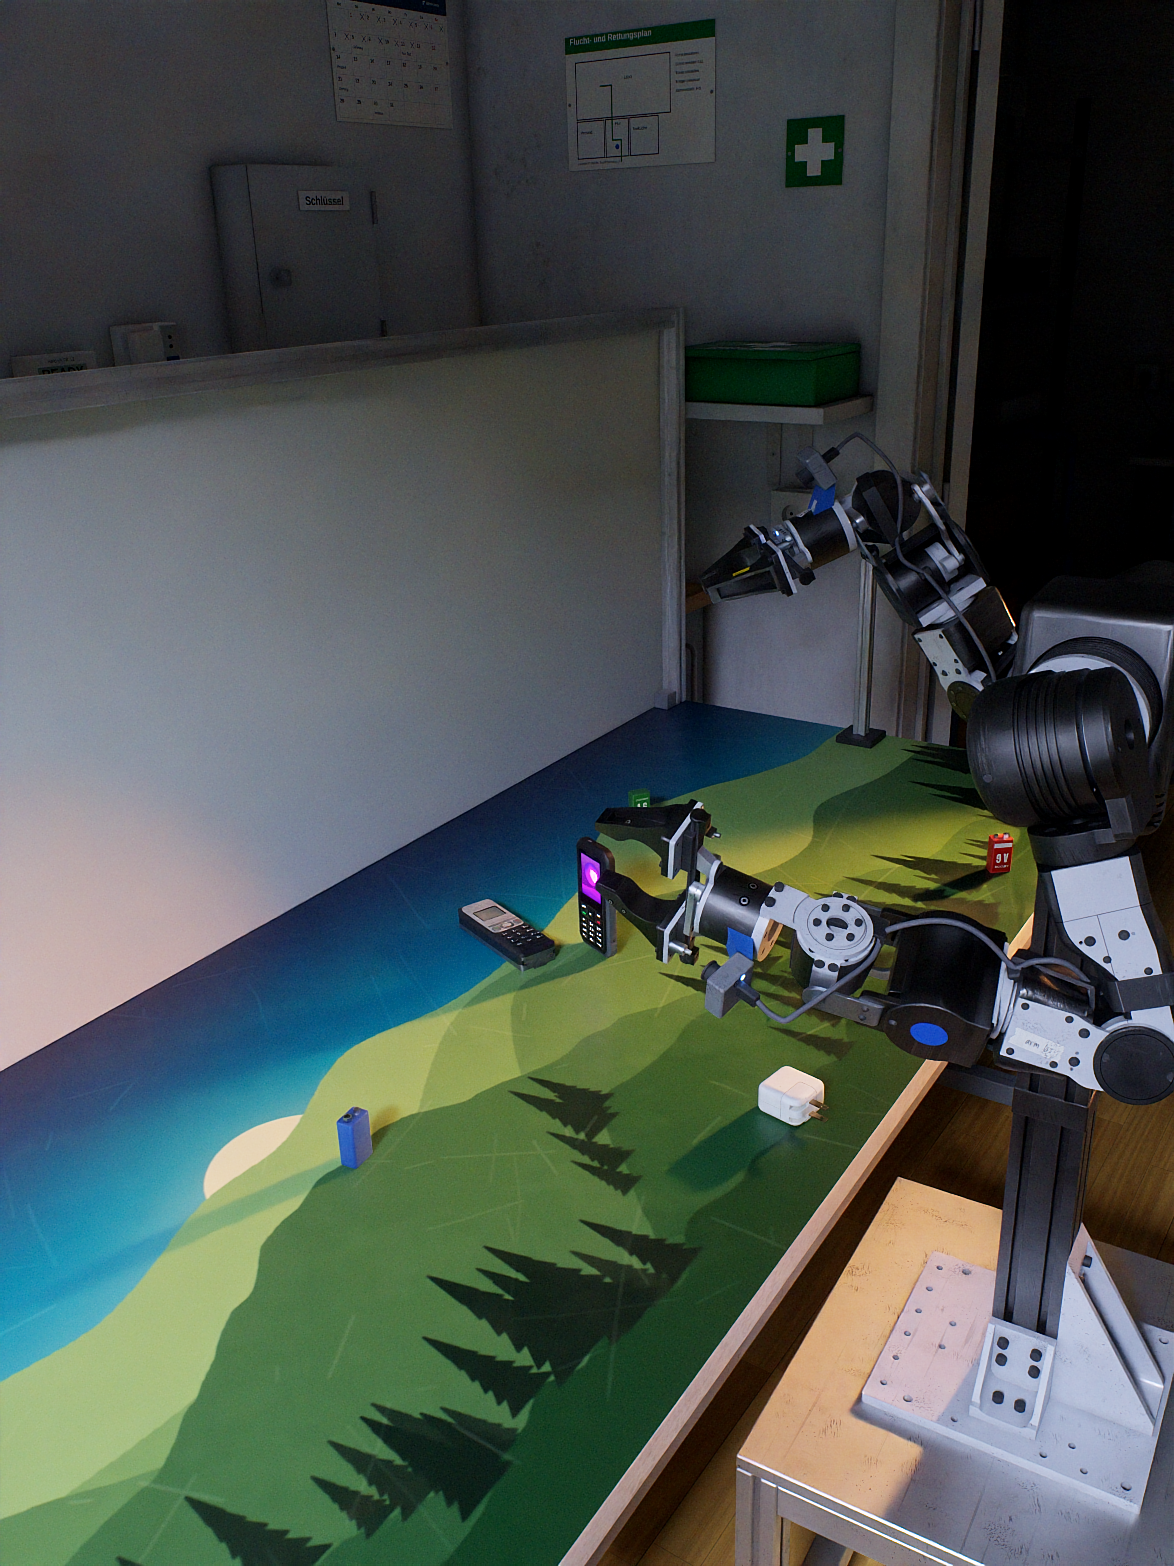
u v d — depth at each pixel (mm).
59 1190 1148
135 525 1335
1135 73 4445
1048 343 4871
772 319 2265
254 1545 828
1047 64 4584
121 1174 1166
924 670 2382
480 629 1839
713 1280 1027
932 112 2006
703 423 2402
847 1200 1196
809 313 2225
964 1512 1159
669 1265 1044
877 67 2040
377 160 2308
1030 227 4780
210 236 2057
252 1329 994
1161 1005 905
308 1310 1010
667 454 2150
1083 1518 1150
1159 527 4777
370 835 1723
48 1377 957
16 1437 909
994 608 1330
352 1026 1377
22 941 1313
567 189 2407
